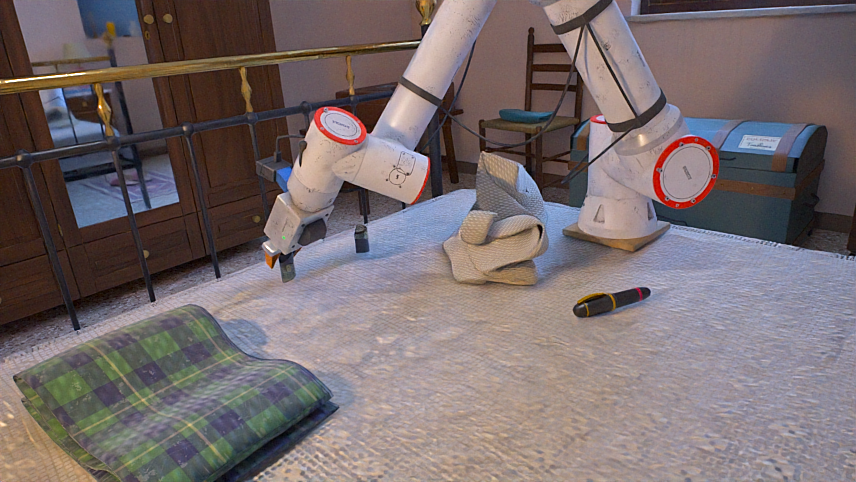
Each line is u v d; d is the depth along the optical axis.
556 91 3.262
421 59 0.915
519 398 0.661
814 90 2.420
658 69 2.839
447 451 0.587
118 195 2.129
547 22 3.168
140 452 0.535
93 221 2.082
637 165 0.905
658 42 2.799
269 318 0.905
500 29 3.387
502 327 0.814
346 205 3.368
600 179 1.060
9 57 1.794
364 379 0.730
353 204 3.379
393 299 0.941
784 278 0.922
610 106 0.868
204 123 1.122
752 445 0.561
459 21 0.896
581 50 0.825
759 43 2.506
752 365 0.693
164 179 2.243
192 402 0.621
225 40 2.306
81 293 2.095
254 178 2.535
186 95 2.235
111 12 1.987
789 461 0.551
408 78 0.925
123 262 2.187
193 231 2.369
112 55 2.018
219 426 0.572
